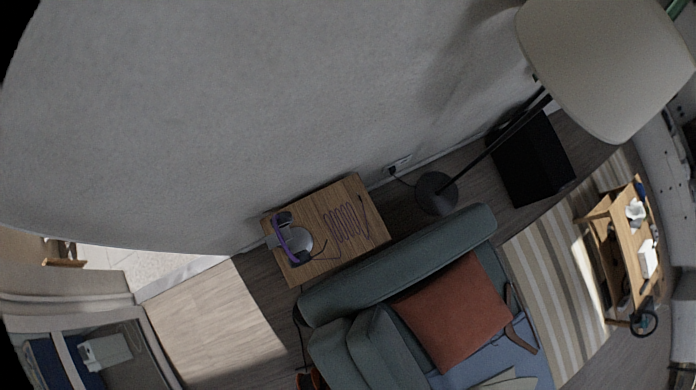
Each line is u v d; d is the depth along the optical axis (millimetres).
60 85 144
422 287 1055
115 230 511
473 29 519
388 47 481
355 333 753
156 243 745
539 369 1027
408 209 1639
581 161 1777
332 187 1083
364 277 971
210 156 523
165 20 202
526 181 1437
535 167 1314
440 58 599
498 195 1681
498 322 994
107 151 304
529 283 1563
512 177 1564
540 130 1248
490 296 1013
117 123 278
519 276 1571
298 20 323
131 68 224
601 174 1761
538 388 1004
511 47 673
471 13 456
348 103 624
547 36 332
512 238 1620
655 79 203
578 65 305
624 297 1369
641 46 186
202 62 299
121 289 1346
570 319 1512
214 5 227
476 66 718
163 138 382
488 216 1034
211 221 857
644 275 1118
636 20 164
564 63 326
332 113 634
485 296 1008
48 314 544
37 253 1041
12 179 128
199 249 1065
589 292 1555
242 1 245
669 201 1544
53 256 1288
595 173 1758
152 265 1486
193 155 483
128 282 1442
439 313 983
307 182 1009
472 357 1045
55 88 139
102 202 391
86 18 112
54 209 276
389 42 466
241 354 1412
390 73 578
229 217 918
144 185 455
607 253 1450
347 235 1048
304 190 1078
